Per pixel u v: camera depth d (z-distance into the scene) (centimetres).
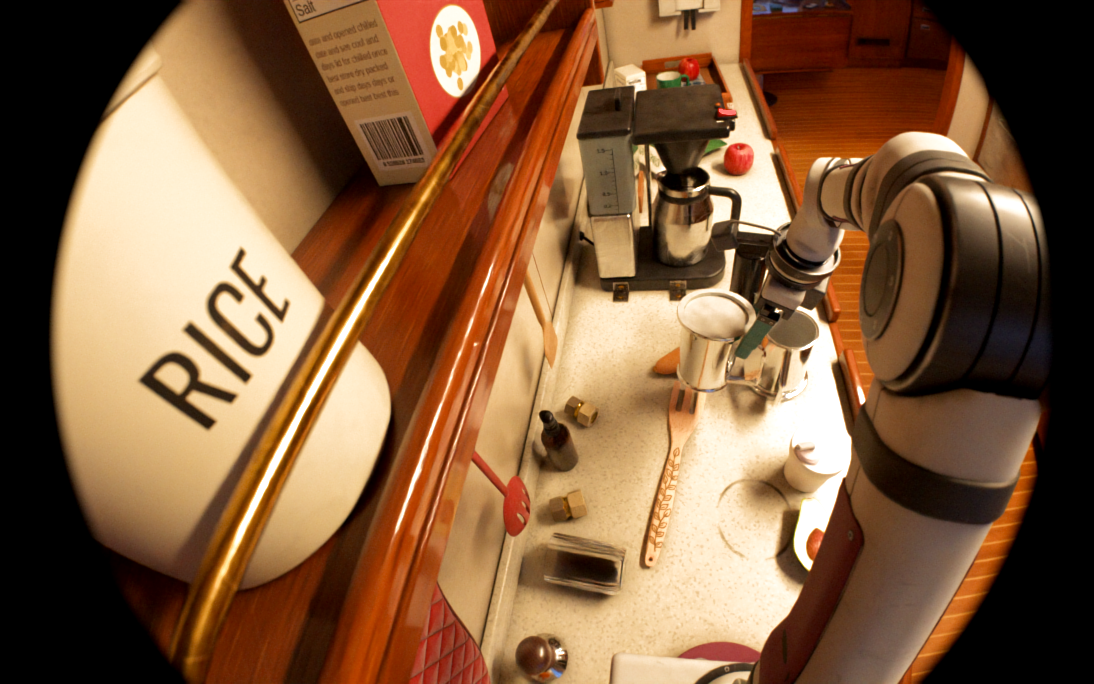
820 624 16.1
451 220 23.3
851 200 22.0
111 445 7.3
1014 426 10.4
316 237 25.5
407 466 12.6
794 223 39.8
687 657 46.7
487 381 17.0
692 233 81.2
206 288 8.6
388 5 19.2
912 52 302.5
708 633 51.5
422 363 17.1
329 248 24.3
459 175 26.4
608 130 65.5
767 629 50.2
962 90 139.7
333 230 25.5
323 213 27.3
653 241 88.5
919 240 11.1
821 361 72.0
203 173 9.0
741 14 142.0
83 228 6.1
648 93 73.9
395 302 19.9
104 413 7.1
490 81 18.2
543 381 74.0
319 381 9.1
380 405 15.0
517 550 59.9
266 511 7.6
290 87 24.4
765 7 248.6
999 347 9.9
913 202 11.8
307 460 11.6
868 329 13.8
